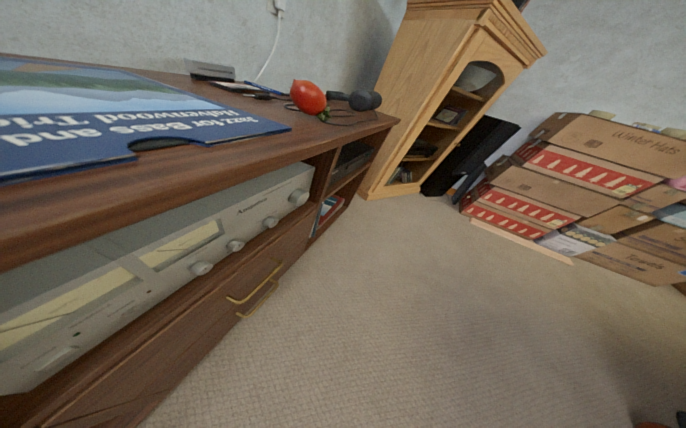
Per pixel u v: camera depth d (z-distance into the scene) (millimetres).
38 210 84
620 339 900
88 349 186
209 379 478
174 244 213
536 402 608
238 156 170
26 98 151
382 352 619
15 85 165
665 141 890
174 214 207
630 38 961
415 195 1663
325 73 881
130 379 240
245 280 379
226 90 384
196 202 231
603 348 836
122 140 135
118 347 202
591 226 1268
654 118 1099
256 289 367
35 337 145
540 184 1198
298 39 649
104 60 339
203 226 235
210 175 138
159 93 243
